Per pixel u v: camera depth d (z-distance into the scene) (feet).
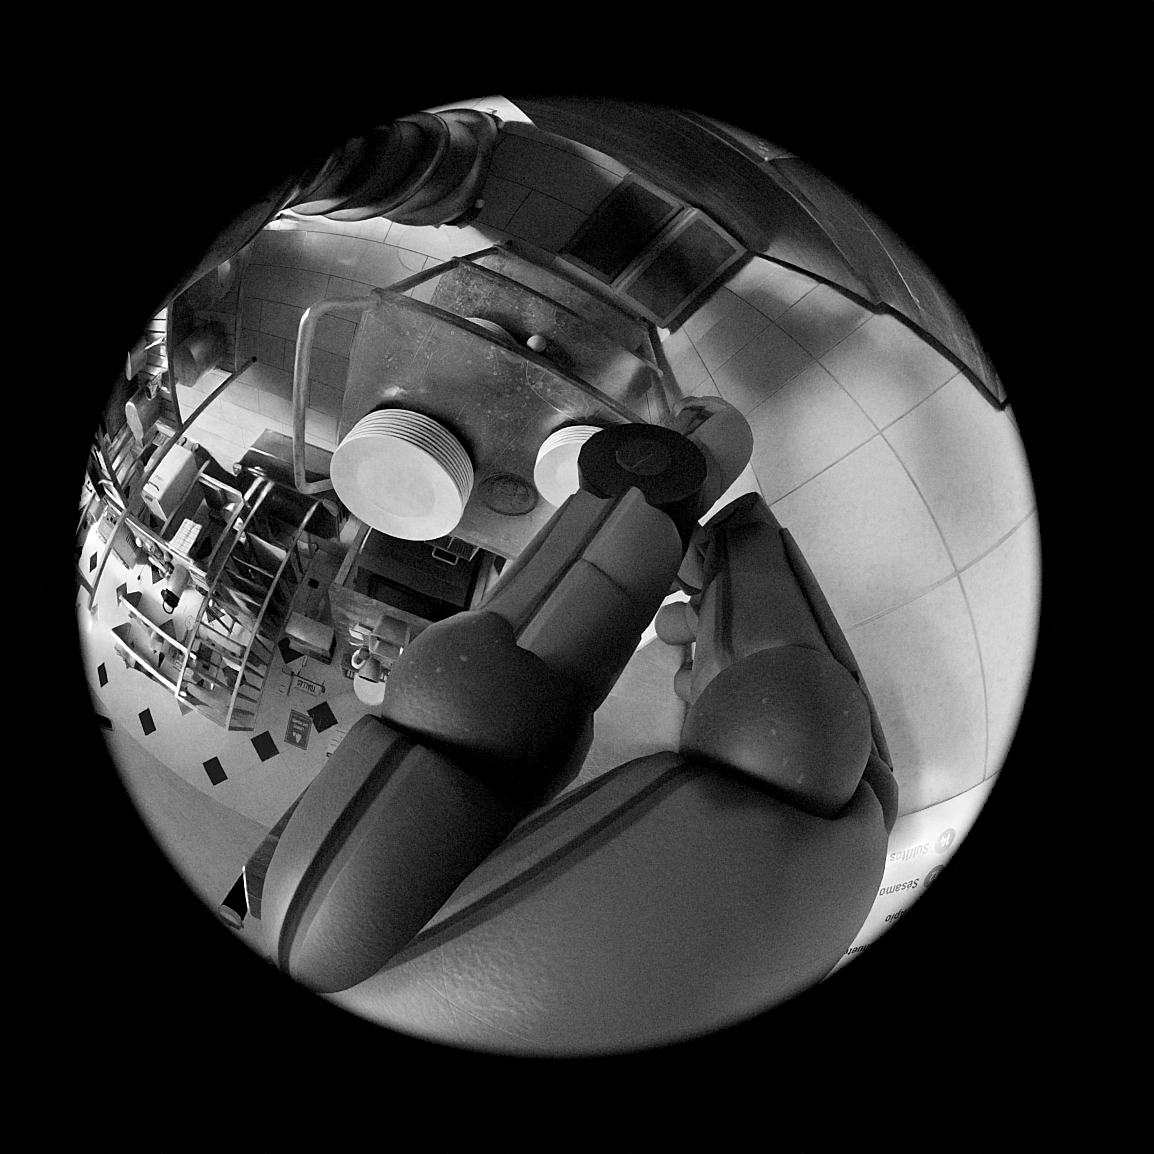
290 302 2.773
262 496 4.971
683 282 2.216
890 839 0.388
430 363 1.443
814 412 1.196
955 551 0.525
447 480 1.749
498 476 2.096
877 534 0.835
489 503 2.316
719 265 1.962
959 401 0.455
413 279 1.283
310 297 2.810
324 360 3.807
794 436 1.291
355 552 4.214
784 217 0.704
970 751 0.283
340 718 7.304
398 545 4.829
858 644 0.807
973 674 0.375
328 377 4.091
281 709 6.446
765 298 1.653
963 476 0.493
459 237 2.461
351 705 7.620
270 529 7.893
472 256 1.828
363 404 1.648
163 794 2.131
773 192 0.527
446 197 1.562
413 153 0.726
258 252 1.726
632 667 1.290
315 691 6.867
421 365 1.451
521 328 2.159
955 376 0.441
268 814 4.910
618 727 1.145
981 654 0.364
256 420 4.646
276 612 6.984
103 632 2.710
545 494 1.937
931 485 0.632
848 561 0.929
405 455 1.643
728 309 2.058
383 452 1.638
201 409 2.674
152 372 1.310
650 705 1.261
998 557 0.345
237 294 1.936
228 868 1.952
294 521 5.603
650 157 0.925
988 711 0.272
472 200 1.693
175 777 3.262
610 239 2.204
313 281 2.595
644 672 1.312
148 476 1.949
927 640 0.573
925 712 0.501
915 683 0.570
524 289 1.851
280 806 5.243
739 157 0.385
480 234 2.447
